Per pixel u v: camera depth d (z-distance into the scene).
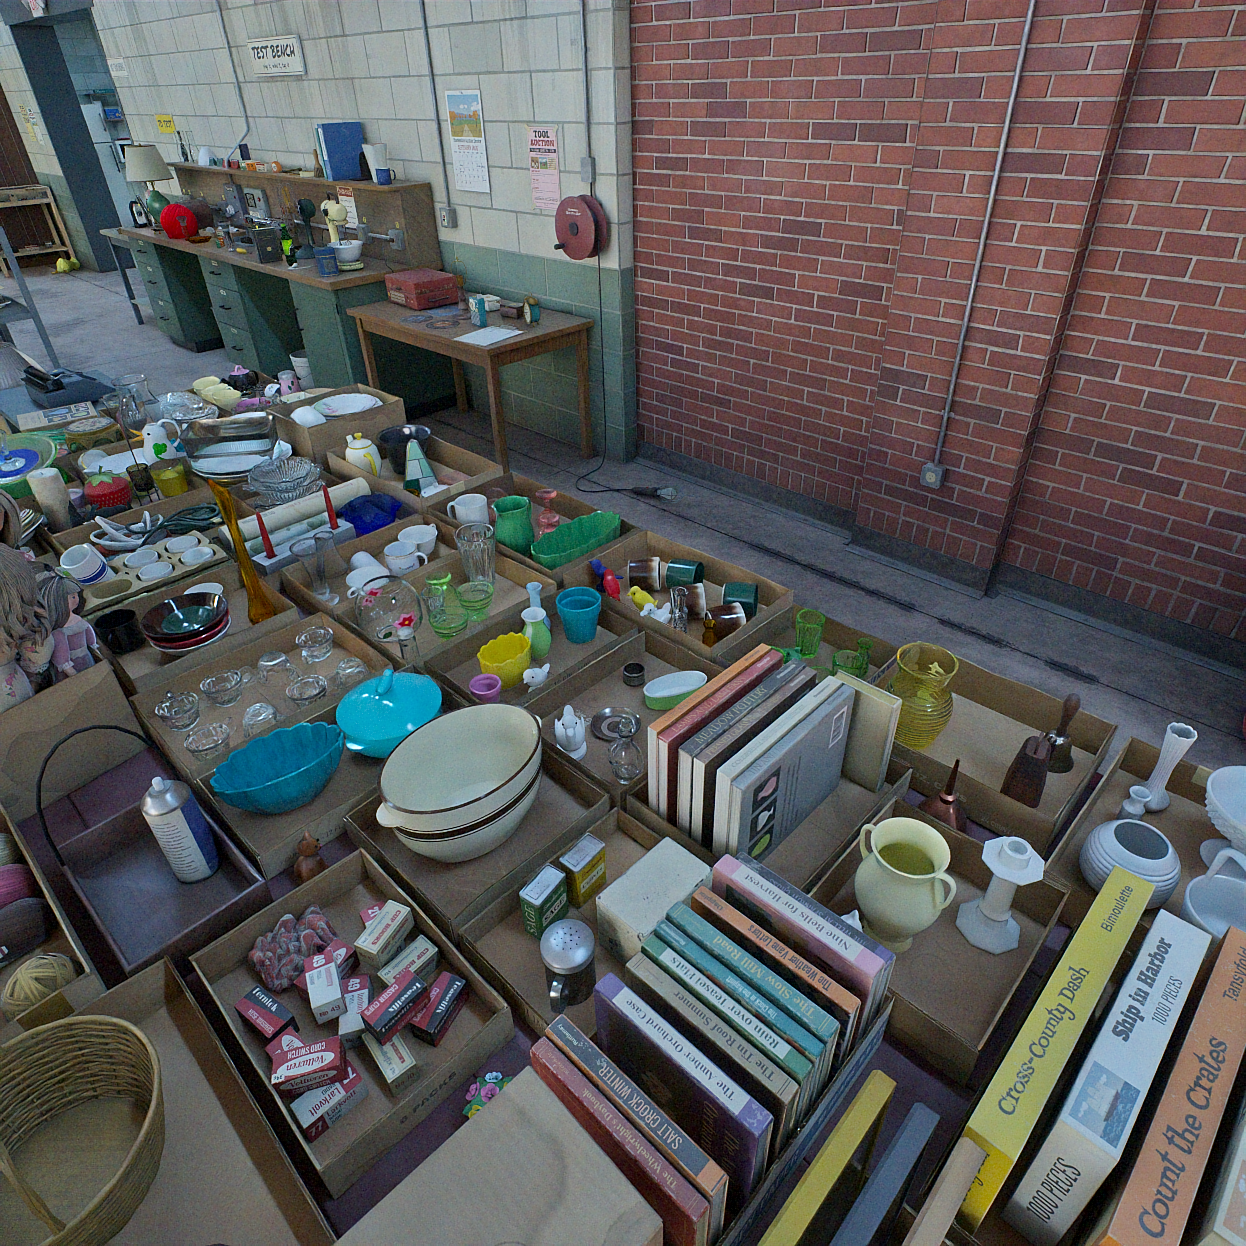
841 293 3.253
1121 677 2.811
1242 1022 0.799
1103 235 2.554
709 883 1.090
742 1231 0.787
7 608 1.158
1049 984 0.837
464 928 1.087
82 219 9.249
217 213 6.212
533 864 1.187
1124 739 2.554
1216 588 2.758
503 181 4.191
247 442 2.529
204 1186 0.877
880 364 3.264
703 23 3.179
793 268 3.354
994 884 1.062
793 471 3.804
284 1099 0.954
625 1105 0.740
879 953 0.887
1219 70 2.212
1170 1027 0.777
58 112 8.747
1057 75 2.383
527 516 1.972
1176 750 1.217
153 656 1.700
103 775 1.420
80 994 0.995
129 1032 0.911
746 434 3.901
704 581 1.905
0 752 1.271
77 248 9.807
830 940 0.875
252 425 2.591
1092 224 2.568
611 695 1.563
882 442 3.297
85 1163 0.894
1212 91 2.236
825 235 3.196
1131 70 2.314
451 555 1.919
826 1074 0.858
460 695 1.516
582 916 1.148
